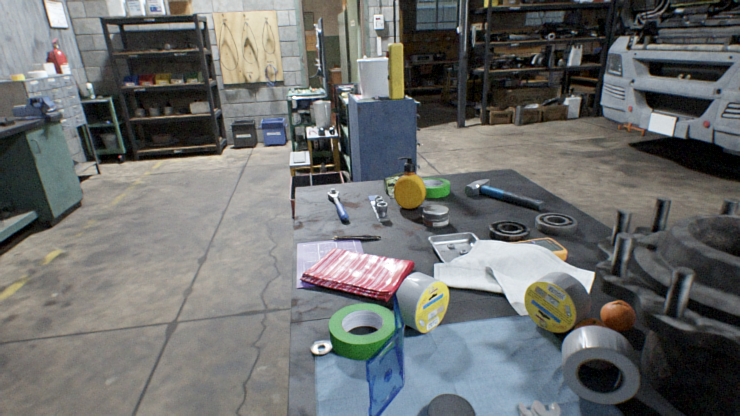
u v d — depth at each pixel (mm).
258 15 5911
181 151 5832
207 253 3123
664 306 553
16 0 4573
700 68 4092
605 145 5491
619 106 4874
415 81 10819
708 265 563
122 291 2682
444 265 1029
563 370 660
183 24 5834
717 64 3772
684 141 5501
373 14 6130
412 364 755
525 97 7364
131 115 6113
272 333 2227
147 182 4864
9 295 2698
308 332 853
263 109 6384
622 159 4875
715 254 563
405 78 8586
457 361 757
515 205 1430
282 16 5972
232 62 6077
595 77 11126
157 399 1842
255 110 6372
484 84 6785
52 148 3769
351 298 958
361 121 3166
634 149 5249
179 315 2413
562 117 7094
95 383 1947
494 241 1108
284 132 6272
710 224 667
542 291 809
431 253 1140
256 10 5900
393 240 1224
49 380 1978
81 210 4095
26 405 1843
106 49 5810
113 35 5763
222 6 5823
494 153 5368
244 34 5971
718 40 3756
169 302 2542
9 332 2336
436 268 1032
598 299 913
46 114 3721
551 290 794
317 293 984
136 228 3621
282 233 3393
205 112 5785
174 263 3001
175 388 1897
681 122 4085
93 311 2490
